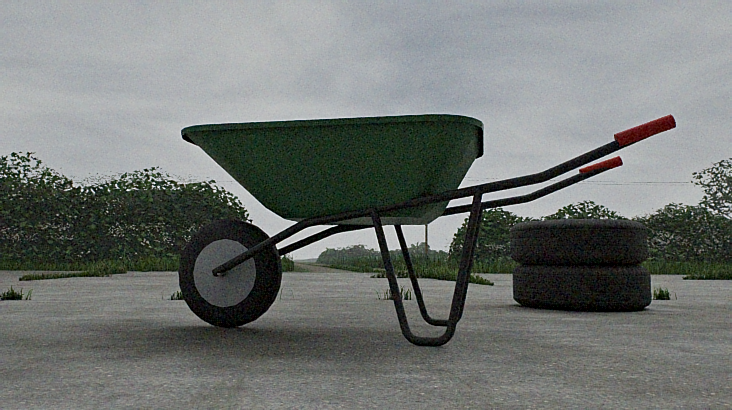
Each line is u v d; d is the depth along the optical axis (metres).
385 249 1.469
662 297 3.346
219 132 1.527
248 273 1.727
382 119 1.416
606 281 2.440
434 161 1.445
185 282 1.770
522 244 2.658
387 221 1.689
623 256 2.465
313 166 1.502
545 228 2.554
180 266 1.794
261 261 1.724
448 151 1.446
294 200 1.542
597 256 2.452
